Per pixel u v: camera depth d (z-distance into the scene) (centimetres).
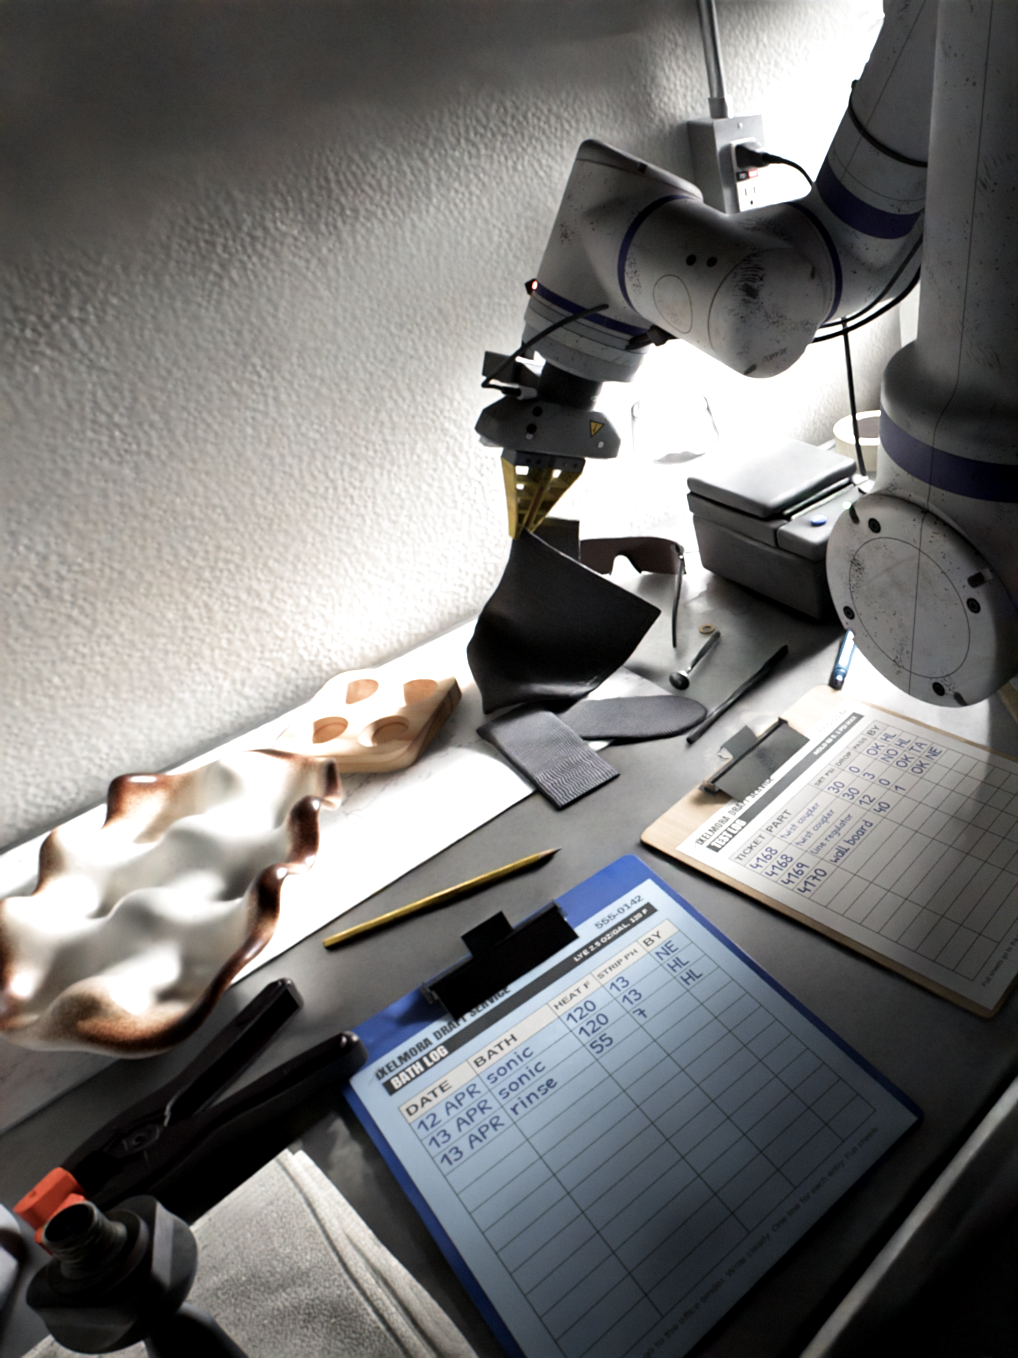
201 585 87.5
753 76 114.4
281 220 83.4
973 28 49.3
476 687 97.6
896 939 71.7
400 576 101.0
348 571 96.8
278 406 87.7
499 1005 68.2
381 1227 56.9
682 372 119.8
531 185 98.7
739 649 102.0
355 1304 52.5
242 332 83.8
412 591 102.5
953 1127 61.2
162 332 79.6
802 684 96.9
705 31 105.4
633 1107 61.9
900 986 68.9
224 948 71.0
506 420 83.2
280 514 90.5
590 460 113.8
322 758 85.0
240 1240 55.3
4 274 71.5
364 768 87.6
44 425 75.9
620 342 83.5
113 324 77.1
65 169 72.2
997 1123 59.3
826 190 80.1
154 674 86.8
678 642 103.3
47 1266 28.5
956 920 72.9
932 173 55.7
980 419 59.5
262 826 80.8
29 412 75.0
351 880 77.8
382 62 85.4
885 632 71.0
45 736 82.2
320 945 73.2
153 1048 63.7
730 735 91.1
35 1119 62.9
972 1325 52.7
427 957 72.0
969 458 60.1
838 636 103.4
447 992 68.4
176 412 82.0
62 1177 56.9
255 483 88.2
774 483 105.9
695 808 83.0
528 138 97.0
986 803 82.5
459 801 84.6
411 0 85.6
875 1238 56.6
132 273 77.0
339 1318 52.1
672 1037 65.8
